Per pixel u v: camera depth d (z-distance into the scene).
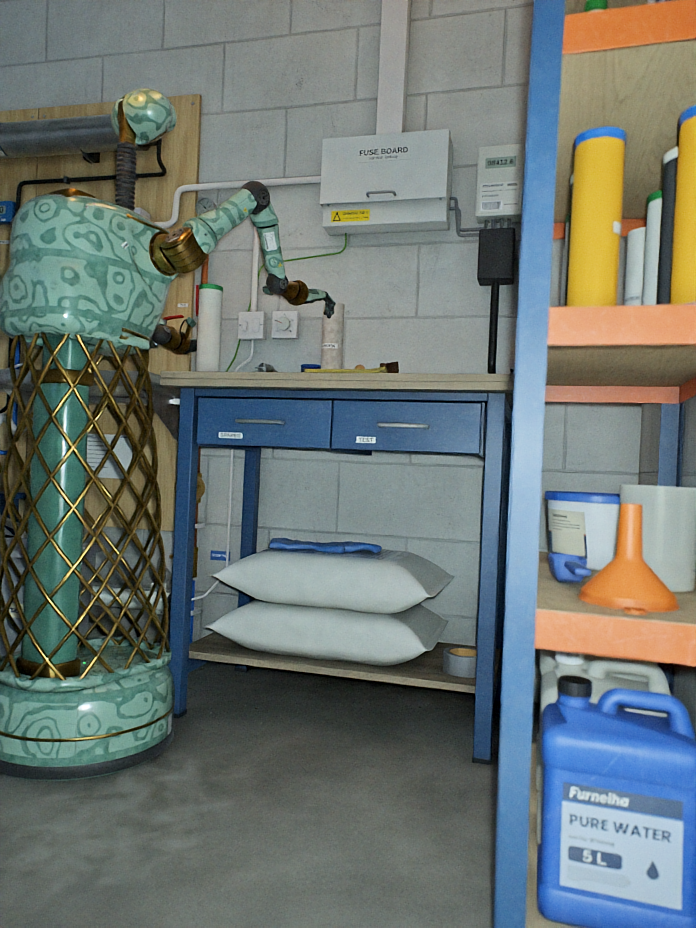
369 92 2.217
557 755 0.903
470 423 1.634
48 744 1.437
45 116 2.496
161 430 2.366
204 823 1.302
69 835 1.248
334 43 2.248
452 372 2.137
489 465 1.621
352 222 2.138
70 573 1.458
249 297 2.311
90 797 1.385
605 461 2.022
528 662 0.842
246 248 2.316
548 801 0.912
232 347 2.324
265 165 2.303
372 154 2.097
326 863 1.190
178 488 1.823
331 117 2.247
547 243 0.843
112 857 1.185
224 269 2.335
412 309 2.172
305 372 1.688
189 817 1.322
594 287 0.914
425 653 1.935
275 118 2.296
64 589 1.514
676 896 0.870
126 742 1.496
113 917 1.035
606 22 0.833
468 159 2.135
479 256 2.043
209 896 1.090
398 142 2.078
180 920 1.032
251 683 2.123
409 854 1.228
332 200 2.127
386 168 2.086
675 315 0.809
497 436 1.618
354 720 1.852
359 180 2.107
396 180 2.078
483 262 2.039
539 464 0.842
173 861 1.178
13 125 2.391
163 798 1.391
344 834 1.283
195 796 1.403
